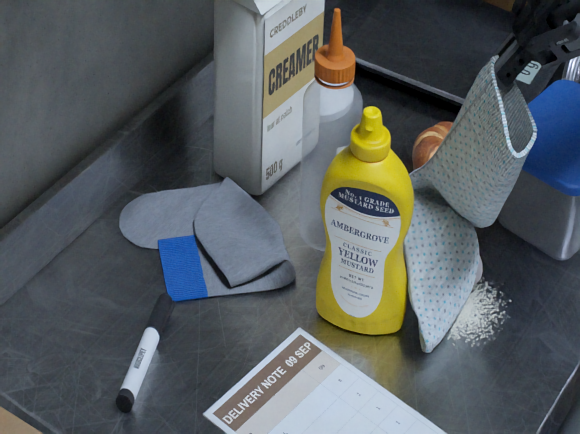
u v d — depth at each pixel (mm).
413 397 1362
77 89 1503
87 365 1381
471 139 1362
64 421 1323
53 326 1421
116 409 1337
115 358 1389
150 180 1609
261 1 1492
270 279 1479
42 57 1437
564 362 1405
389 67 1759
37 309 1439
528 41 1307
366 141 1346
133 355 1393
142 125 1582
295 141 1617
